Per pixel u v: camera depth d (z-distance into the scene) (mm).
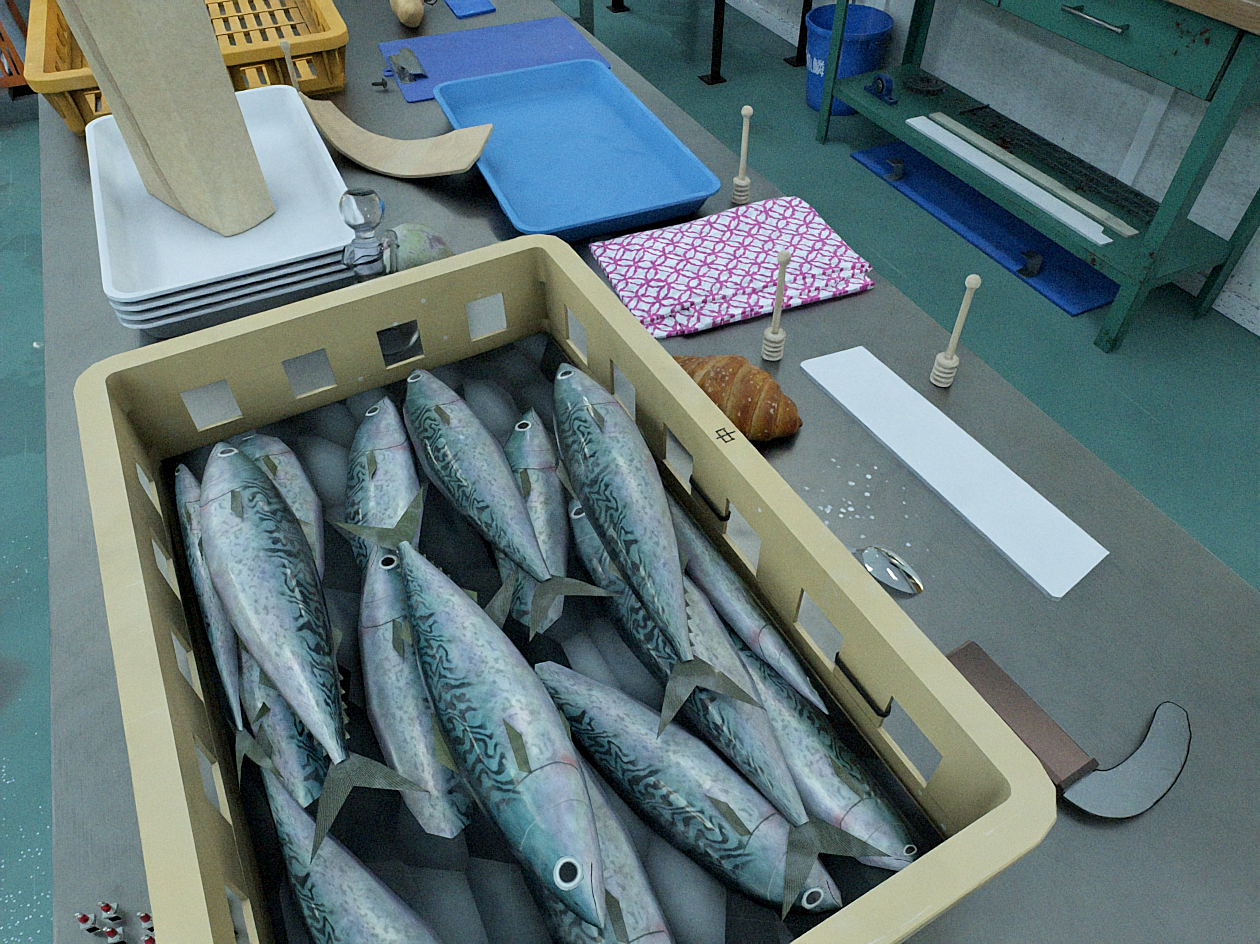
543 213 981
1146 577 630
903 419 740
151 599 503
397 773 477
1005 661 583
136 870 492
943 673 458
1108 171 2453
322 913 445
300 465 684
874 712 515
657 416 652
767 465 564
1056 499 683
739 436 583
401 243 820
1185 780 526
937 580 630
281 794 495
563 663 563
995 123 2579
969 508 670
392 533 595
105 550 518
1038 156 2432
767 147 2915
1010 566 638
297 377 789
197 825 415
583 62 1199
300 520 586
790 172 2795
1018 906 477
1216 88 1737
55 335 834
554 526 632
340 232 895
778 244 908
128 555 515
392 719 520
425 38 1344
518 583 602
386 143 1097
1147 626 601
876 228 2559
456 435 672
